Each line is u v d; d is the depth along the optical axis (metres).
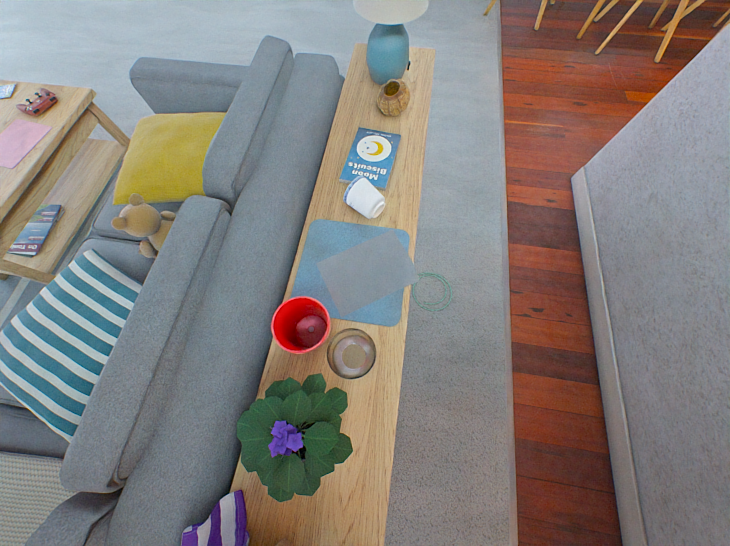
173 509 0.413
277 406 0.388
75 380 0.658
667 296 0.931
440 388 1.144
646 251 1.030
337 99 0.865
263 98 0.680
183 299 0.504
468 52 1.947
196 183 0.887
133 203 0.720
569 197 1.482
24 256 1.238
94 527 0.394
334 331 0.557
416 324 1.244
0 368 0.673
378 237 0.632
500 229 1.417
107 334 0.695
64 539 0.369
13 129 1.149
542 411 1.106
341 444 0.390
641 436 0.950
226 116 0.642
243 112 0.651
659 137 1.044
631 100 1.743
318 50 1.985
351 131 0.759
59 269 1.370
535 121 1.691
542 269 1.331
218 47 2.019
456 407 1.117
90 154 1.457
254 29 2.093
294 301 0.490
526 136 1.647
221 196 0.617
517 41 1.983
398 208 0.664
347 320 0.565
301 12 2.165
